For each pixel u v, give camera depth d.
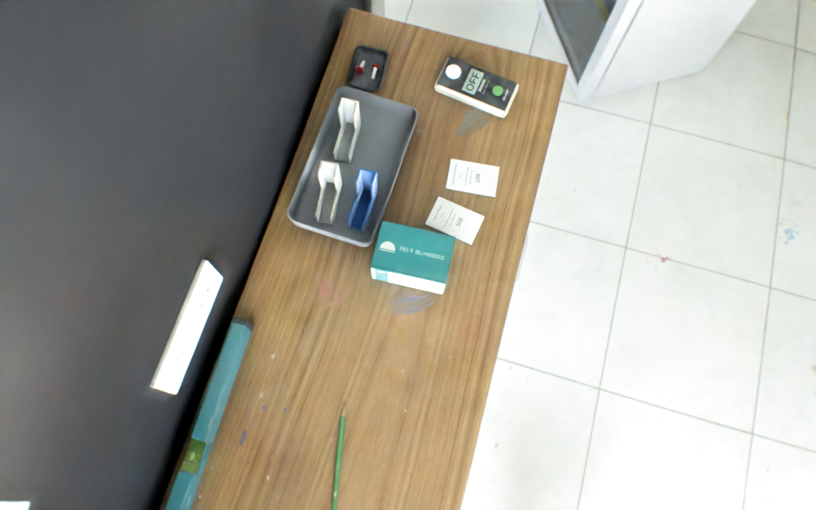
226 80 0.797
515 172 1.130
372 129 1.148
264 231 1.111
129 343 0.734
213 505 0.954
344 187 1.112
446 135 1.150
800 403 1.908
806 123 2.199
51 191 0.525
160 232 0.734
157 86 0.643
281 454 0.978
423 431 0.992
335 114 1.152
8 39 0.434
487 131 1.154
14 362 0.537
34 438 0.595
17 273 0.511
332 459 0.977
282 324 1.038
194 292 0.857
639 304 1.991
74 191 0.556
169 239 0.761
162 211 0.725
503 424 1.872
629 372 1.927
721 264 2.037
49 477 0.639
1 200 0.471
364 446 0.983
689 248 2.051
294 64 1.032
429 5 2.316
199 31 0.697
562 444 1.859
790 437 1.877
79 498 0.714
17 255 0.505
